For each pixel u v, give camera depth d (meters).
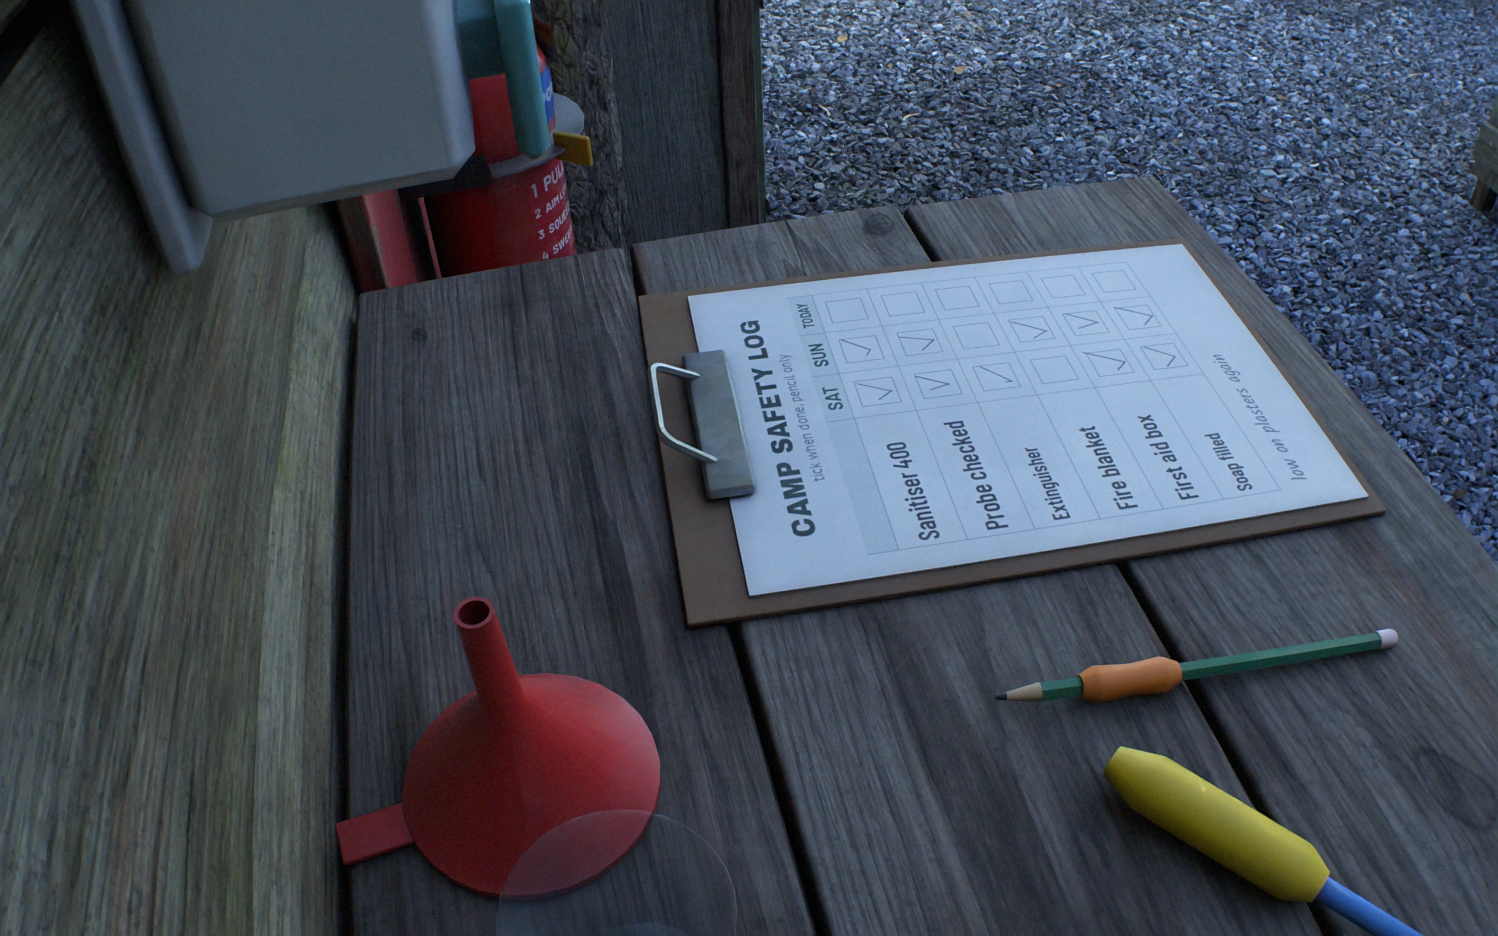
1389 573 0.468
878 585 0.471
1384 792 0.391
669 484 0.517
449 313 0.625
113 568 0.257
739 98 1.651
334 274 0.629
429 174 0.322
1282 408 0.539
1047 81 2.713
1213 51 2.857
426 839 0.386
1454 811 0.382
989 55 2.844
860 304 0.608
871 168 2.404
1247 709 0.422
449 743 0.384
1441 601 0.454
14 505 0.216
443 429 0.555
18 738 0.196
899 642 0.454
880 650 0.451
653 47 1.579
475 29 0.341
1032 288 0.615
